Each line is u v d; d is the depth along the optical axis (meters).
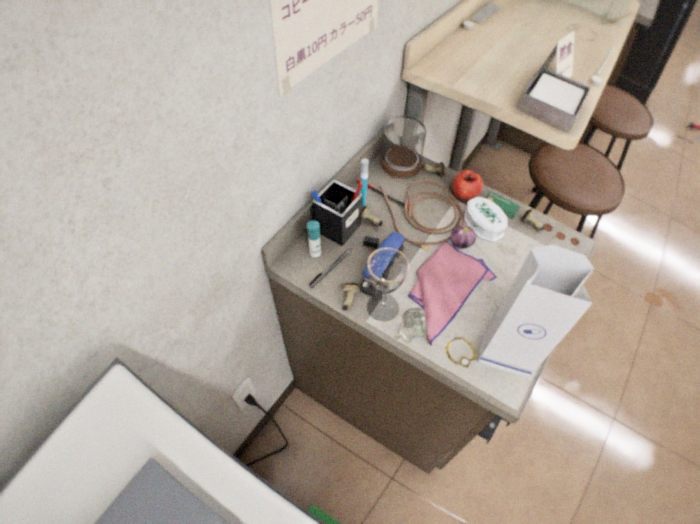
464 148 1.846
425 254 1.018
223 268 0.861
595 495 1.384
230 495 0.471
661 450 1.460
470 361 0.870
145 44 0.478
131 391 0.534
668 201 2.178
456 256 1.008
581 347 1.708
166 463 0.487
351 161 1.097
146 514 0.416
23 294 0.489
